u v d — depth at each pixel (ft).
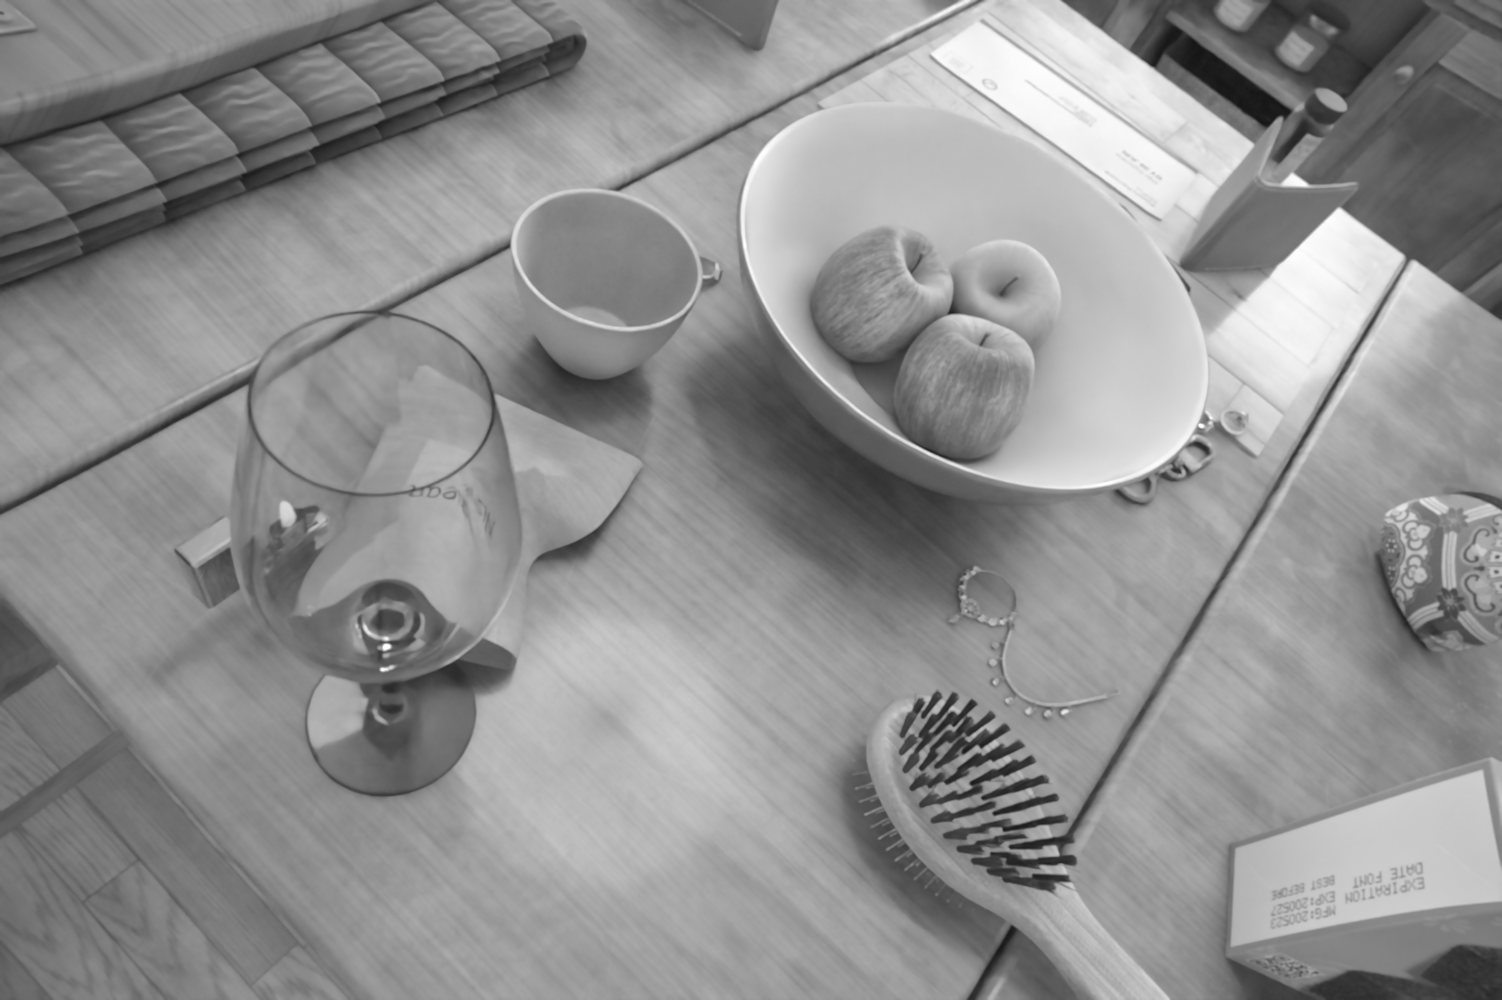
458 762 1.376
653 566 1.628
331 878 1.255
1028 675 1.733
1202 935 1.561
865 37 2.662
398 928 1.248
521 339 1.796
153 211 1.645
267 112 1.746
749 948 1.359
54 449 1.432
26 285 1.557
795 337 1.843
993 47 2.818
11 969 3.082
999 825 1.368
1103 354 2.014
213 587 1.242
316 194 1.825
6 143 1.542
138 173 1.598
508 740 1.411
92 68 1.589
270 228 1.754
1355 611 2.050
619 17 2.386
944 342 1.734
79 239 1.573
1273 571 2.040
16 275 1.543
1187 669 1.837
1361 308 2.692
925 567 1.792
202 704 1.318
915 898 1.464
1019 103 2.698
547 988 1.262
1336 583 2.077
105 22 1.648
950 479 1.548
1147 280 1.995
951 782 1.409
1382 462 2.345
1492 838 1.216
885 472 1.885
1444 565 1.979
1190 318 1.904
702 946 1.343
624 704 1.489
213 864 3.363
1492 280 3.413
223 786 1.274
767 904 1.397
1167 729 1.751
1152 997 1.376
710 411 1.838
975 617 1.763
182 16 1.709
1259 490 2.170
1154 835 1.631
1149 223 2.587
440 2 2.043
